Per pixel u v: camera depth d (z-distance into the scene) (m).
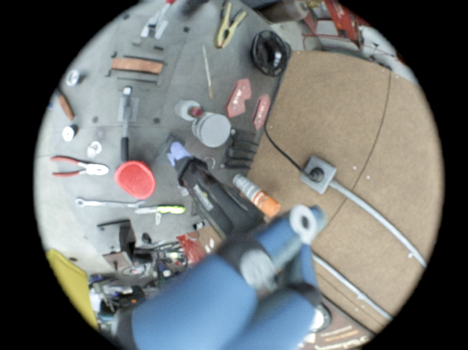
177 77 0.239
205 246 1.220
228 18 0.169
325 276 0.414
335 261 0.390
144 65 0.159
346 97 0.312
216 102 0.353
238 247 0.061
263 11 0.271
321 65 0.338
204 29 0.179
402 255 0.166
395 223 0.218
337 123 0.364
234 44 0.253
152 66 0.173
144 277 1.808
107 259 0.226
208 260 0.057
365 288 0.257
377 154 0.271
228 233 0.141
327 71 0.330
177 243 1.827
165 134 0.311
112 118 0.185
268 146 0.604
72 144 0.130
